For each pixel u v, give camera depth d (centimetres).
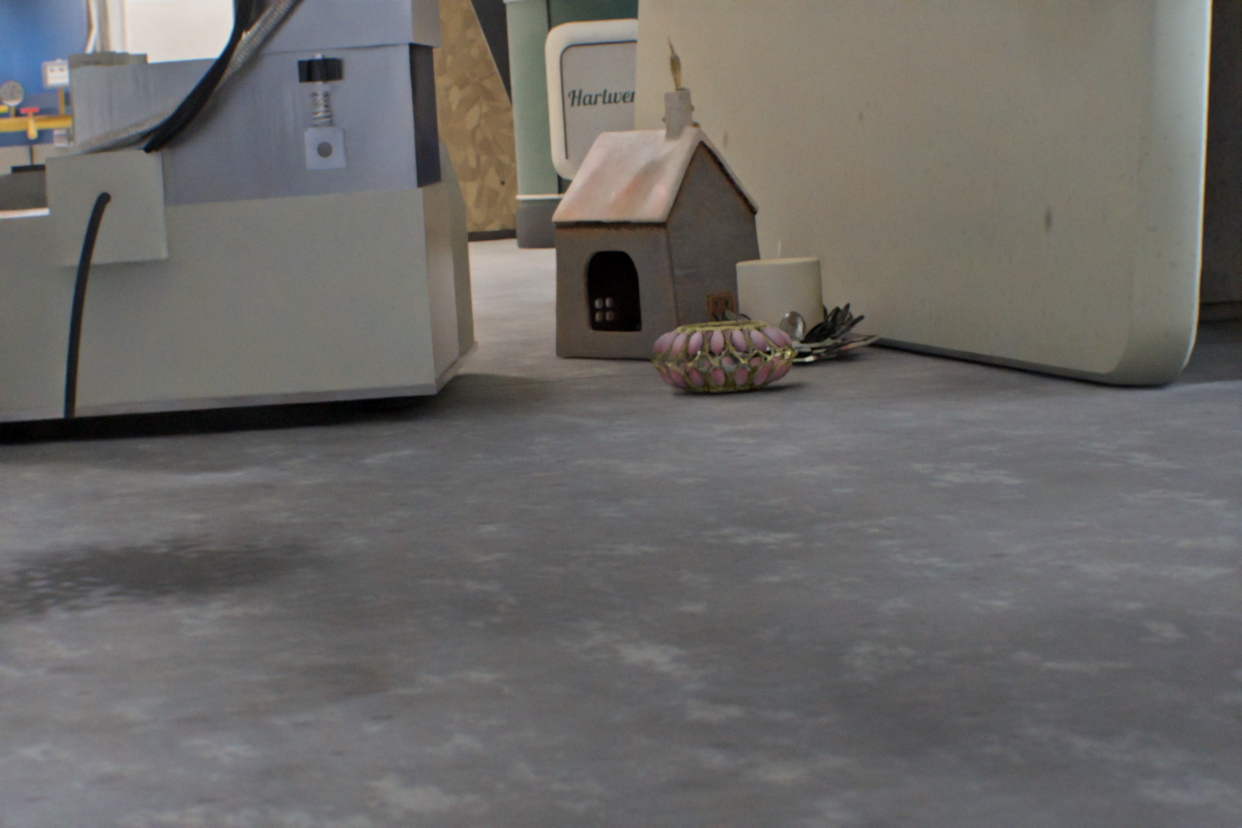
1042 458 166.7
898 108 237.9
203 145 209.1
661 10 303.0
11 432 220.8
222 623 128.7
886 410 196.9
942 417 190.6
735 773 93.8
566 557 141.6
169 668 117.6
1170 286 195.6
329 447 196.3
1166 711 98.4
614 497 162.1
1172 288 195.6
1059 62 207.7
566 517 155.4
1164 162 194.9
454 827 89.0
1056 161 208.0
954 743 96.0
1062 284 206.6
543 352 261.9
